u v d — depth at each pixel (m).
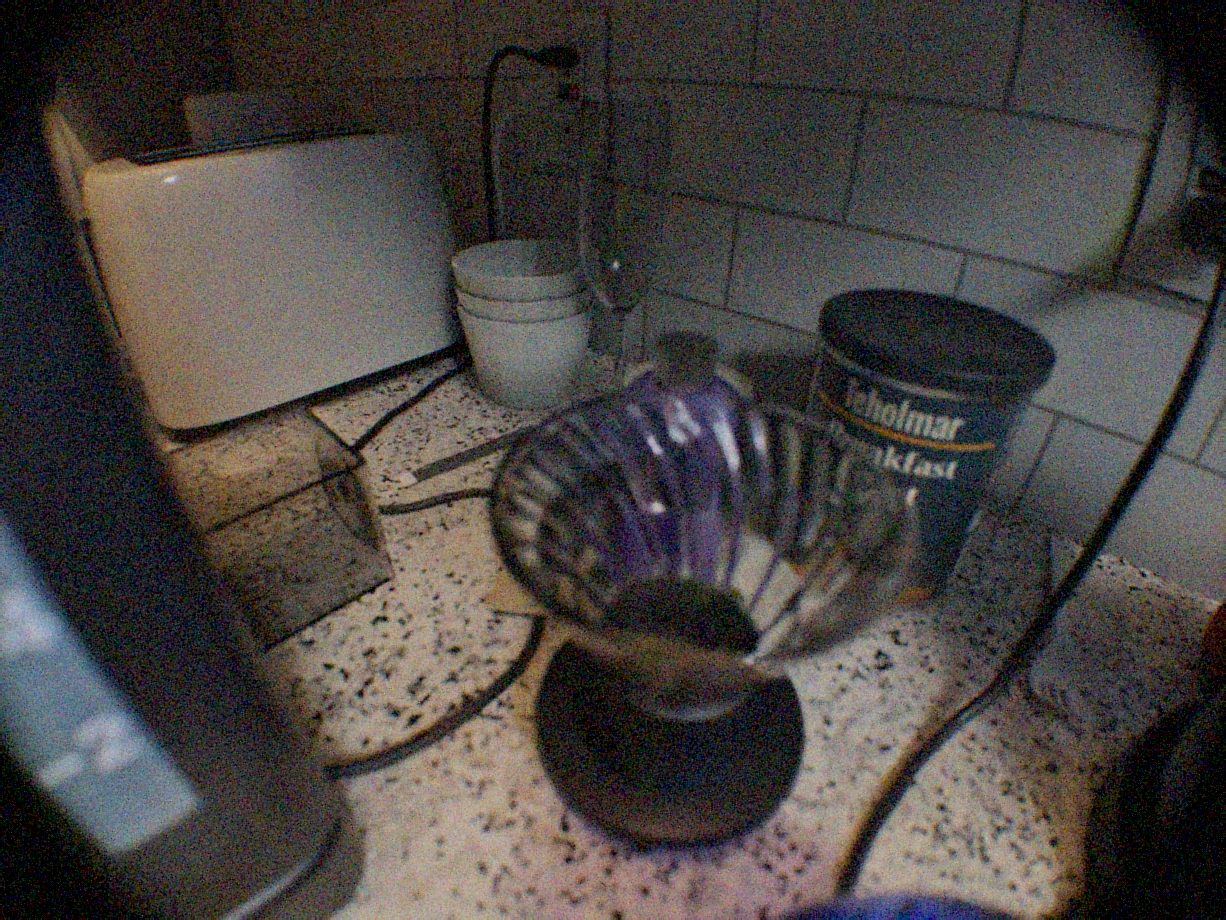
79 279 0.076
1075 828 0.198
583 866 0.196
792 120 0.356
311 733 0.235
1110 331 0.287
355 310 0.446
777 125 0.364
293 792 0.139
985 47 0.272
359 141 0.404
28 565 0.078
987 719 0.242
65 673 0.087
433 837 0.203
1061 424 0.322
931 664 0.268
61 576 0.083
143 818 0.107
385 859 0.195
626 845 0.203
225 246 0.365
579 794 0.190
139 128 0.799
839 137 0.342
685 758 0.189
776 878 0.192
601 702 0.202
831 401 0.269
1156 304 0.267
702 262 0.443
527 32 0.459
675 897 0.188
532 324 0.412
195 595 0.104
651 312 0.495
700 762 0.190
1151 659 0.262
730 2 0.348
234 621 0.117
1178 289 0.254
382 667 0.264
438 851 0.199
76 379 0.077
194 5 0.780
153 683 0.100
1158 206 0.246
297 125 0.772
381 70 0.603
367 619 0.287
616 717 0.195
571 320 0.424
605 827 0.184
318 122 0.731
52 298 0.072
